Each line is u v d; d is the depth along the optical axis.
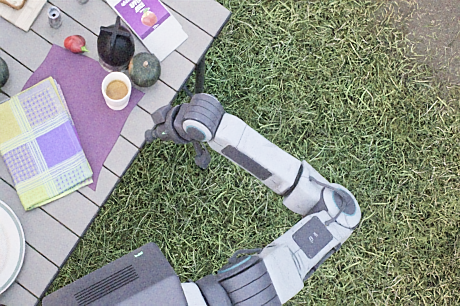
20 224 2.274
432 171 3.131
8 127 2.342
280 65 3.200
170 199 3.063
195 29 2.461
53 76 2.406
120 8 2.457
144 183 3.061
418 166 3.129
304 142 3.135
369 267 3.018
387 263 3.035
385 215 3.081
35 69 2.410
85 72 2.413
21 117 2.349
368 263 3.020
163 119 2.093
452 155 3.148
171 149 3.111
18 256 2.254
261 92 3.178
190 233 3.029
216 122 2.014
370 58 3.236
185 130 2.029
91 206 2.315
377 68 3.222
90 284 1.544
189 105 2.025
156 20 2.452
